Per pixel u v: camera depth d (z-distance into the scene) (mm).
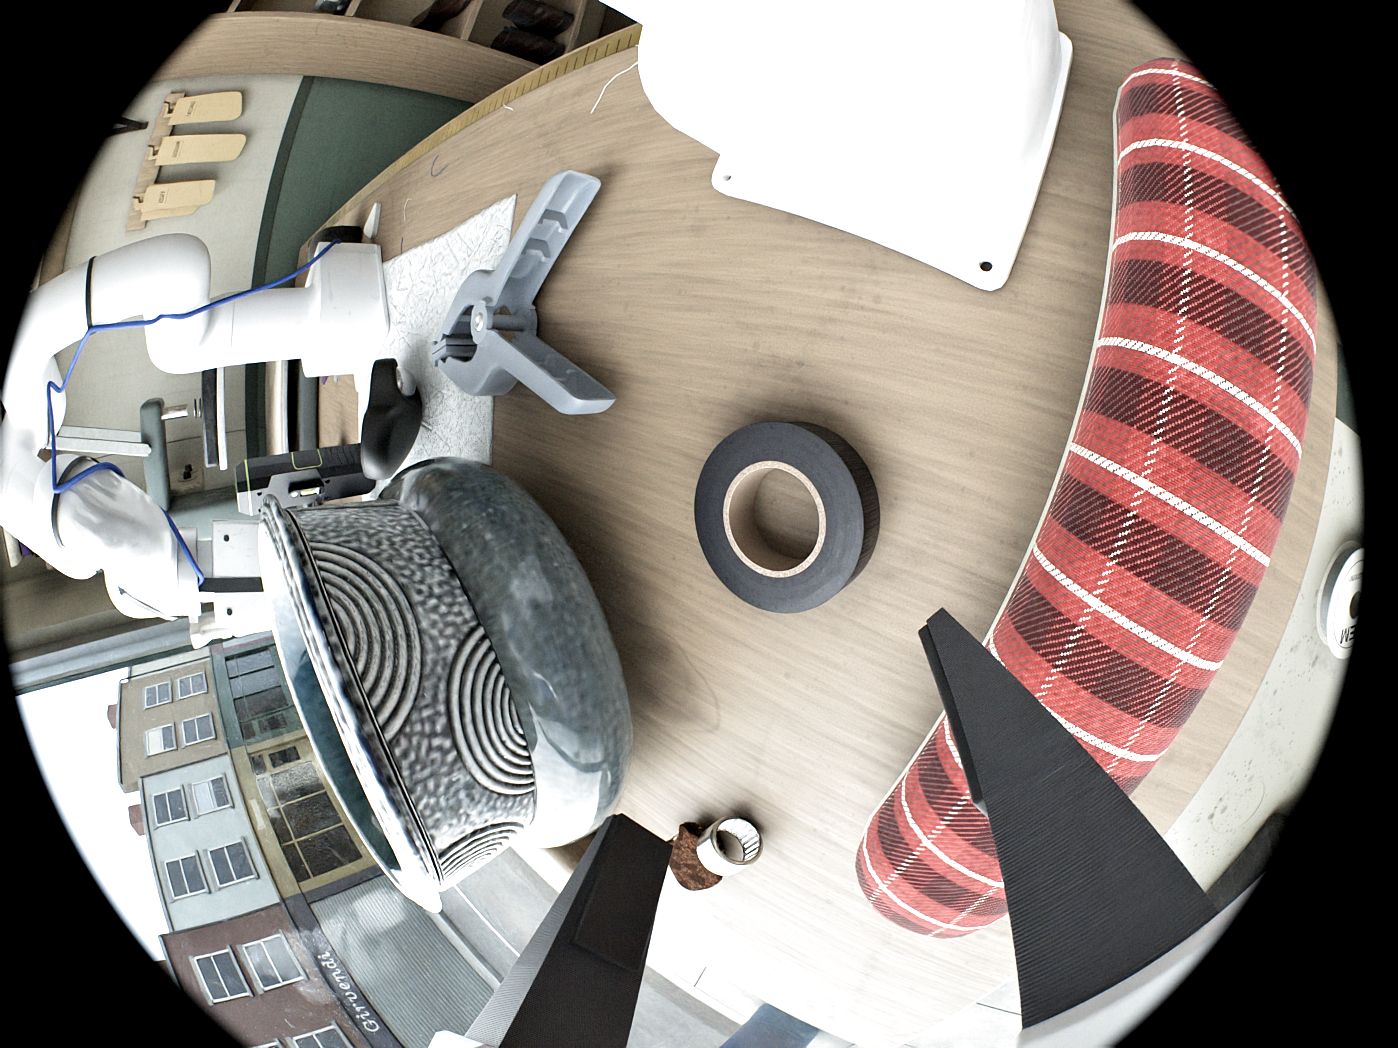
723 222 198
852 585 192
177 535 266
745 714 236
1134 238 72
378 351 465
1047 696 98
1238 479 58
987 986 153
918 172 102
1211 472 63
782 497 206
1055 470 136
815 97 91
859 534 168
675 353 227
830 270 174
